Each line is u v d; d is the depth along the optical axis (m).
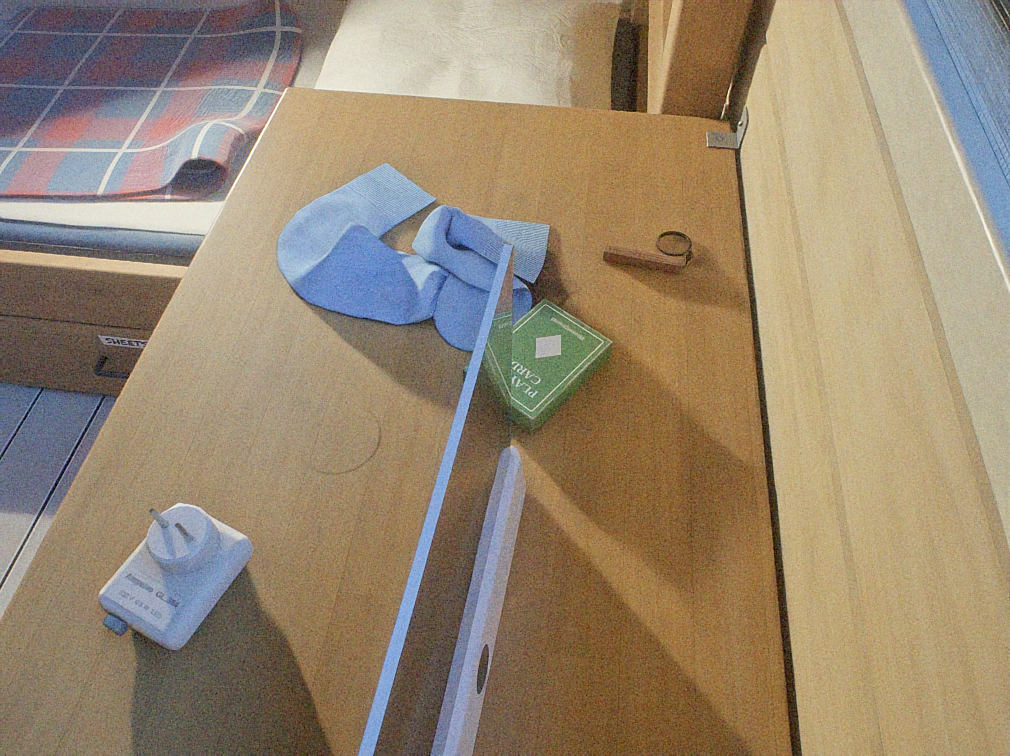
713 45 0.676
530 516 0.464
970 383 0.189
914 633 0.284
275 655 0.413
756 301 0.576
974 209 0.195
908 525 0.298
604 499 0.472
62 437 1.387
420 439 0.499
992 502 0.247
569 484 0.478
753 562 0.446
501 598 0.421
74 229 1.131
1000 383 0.176
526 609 0.429
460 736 0.350
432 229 0.573
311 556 0.448
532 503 0.470
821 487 0.398
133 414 0.511
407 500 0.471
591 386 0.525
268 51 1.392
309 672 0.407
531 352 0.518
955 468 0.268
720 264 0.599
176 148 1.184
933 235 0.217
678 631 0.421
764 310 0.550
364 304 0.568
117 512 0.466
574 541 0.454
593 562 0.446
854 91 0.409
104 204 1.155
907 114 0.242
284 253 0.602
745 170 0.661
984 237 0.189
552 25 1.201
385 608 0.429
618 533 0.458
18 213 1.143
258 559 0.447
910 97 0.241
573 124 0.714
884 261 0.348
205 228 1.121
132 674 0.406
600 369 0.534
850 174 0.403
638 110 1.343
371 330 0.557
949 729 0.253
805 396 0.439
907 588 0.293
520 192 0.653
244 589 0.436
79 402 1.435
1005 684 0.226
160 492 0.474
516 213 0.636
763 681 0.404
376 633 0.420
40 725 0.390
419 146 0.693
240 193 0.652
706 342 0.550
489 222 0.625
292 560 0.447
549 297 0.577
